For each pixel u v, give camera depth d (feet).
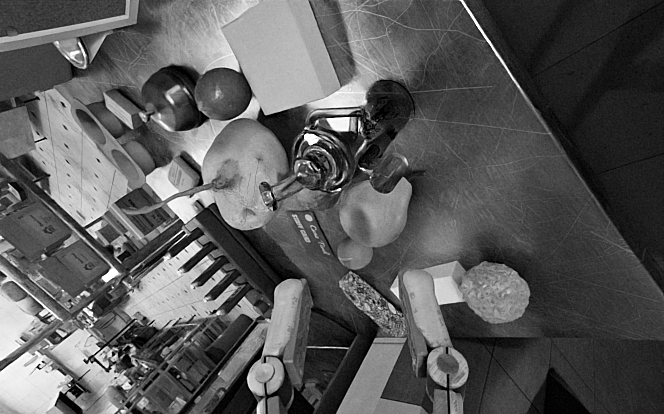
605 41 3.017
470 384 1.541
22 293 5.713
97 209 15.770
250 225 1.230
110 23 1.270
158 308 22.673
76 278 5.763
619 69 3.078
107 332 33.257
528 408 1.737
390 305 1.575
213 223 2.137
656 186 3.465
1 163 5.524
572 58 3.197
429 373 0.325
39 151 14.945
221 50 1.205
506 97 0.803
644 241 3.834
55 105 10.780
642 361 2.835
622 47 2.987
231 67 1.229
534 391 1.817
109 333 33.321
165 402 13.255
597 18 2.959
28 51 1.824
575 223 0.895
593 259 0.929
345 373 1.942
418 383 1.436
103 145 2.259
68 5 1.114
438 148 0.979
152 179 2.514
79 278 5.796
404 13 0.812
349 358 1.990
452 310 1.380
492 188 0.962
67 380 30.672
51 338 27.835
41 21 1.097
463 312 1.351
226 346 12.205
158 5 1.240
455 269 1.175
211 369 14.201
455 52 0.803
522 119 0.813
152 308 23.931
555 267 1.006
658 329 0.955
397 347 1.717
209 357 12.758
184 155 2.036
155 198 7.952
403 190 1.044
